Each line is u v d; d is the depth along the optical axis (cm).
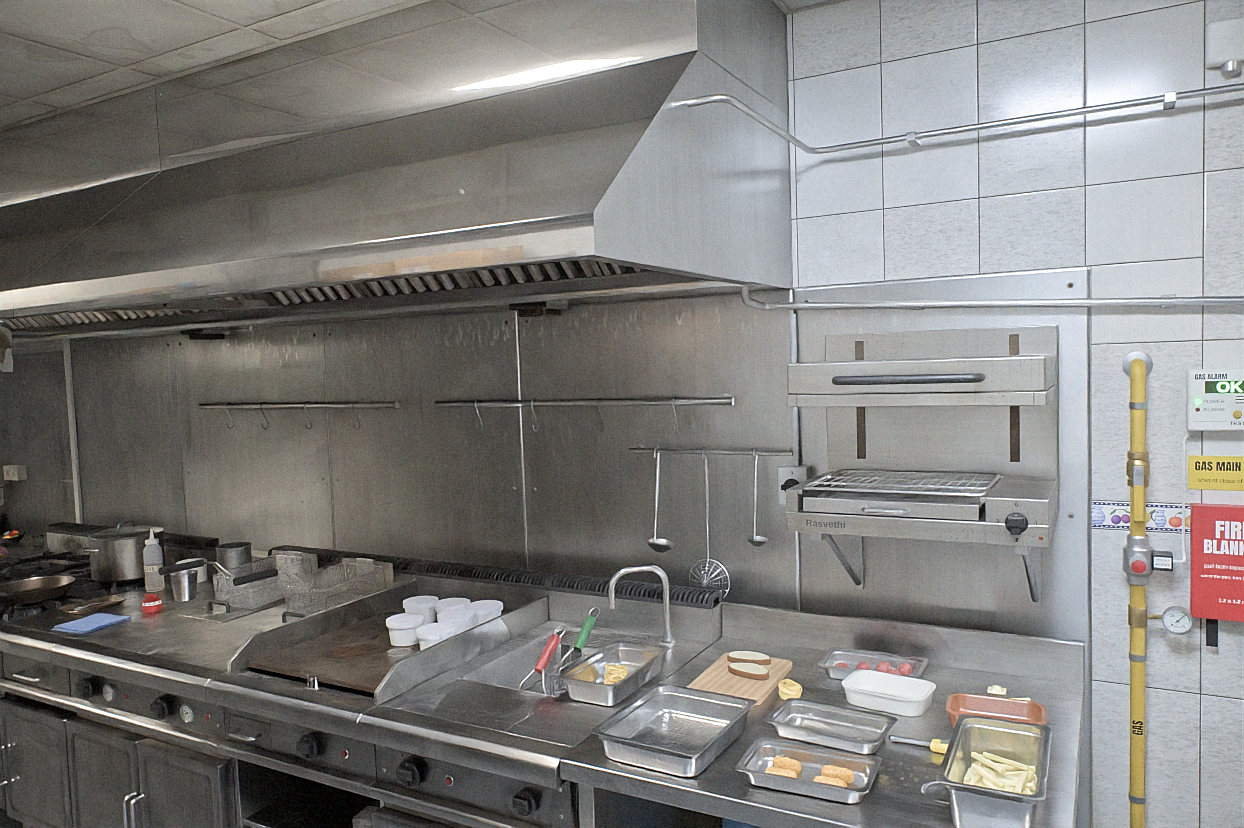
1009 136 232.9
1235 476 213.8
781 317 267.1
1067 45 224.8
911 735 196.3
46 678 299.6
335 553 348.8
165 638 289.8
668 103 190.4
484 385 324.5
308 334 367.9
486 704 223.3
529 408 315.3
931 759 184.4
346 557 341.4
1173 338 218.2
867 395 210.0
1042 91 228.3
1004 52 232.0
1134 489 214.8
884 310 252.0
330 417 365.1
